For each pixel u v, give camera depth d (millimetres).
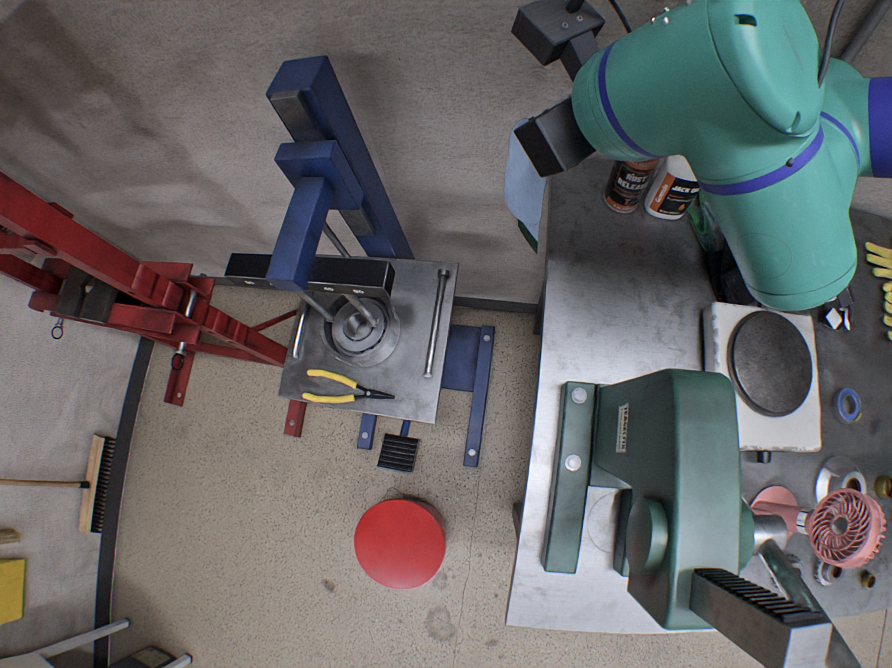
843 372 512
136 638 1270
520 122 461
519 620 477
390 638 1224
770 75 146
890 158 195
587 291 617
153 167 878
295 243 497
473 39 503
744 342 499
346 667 1196
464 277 1332
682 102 197
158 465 1534
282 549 1370
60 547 1127
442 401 1490
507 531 1313
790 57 149
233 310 1729
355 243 1201
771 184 196
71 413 1256
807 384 464
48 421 1143
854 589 396
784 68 148
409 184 880
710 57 163
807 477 474
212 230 1221
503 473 1381
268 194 979
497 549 1296
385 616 1254
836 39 332
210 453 1526
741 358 493
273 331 1667
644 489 296
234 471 1490
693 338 572
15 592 851
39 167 869
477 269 1259
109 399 1462
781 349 487
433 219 1012
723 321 524
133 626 1290
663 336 579
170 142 778
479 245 1109
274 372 1607
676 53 182
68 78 555
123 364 1543
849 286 528
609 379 571
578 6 267
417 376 772
